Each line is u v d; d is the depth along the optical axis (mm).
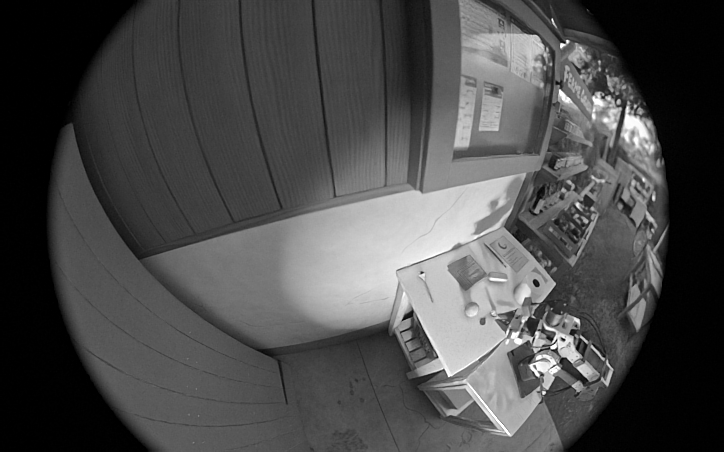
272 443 344
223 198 361
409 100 355
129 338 129
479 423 351
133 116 154
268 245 481
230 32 166
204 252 423
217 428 199
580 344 174
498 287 610
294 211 443
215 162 309
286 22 192
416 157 408
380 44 263
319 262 582
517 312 405
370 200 494
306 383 963
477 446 407
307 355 1137
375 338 1234
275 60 235
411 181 462
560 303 265
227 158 315
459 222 692
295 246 513
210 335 446
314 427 697
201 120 248
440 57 240
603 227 1601
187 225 357
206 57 177
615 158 1853
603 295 796
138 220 280
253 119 291
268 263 521
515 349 414
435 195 556
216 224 389
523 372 323
